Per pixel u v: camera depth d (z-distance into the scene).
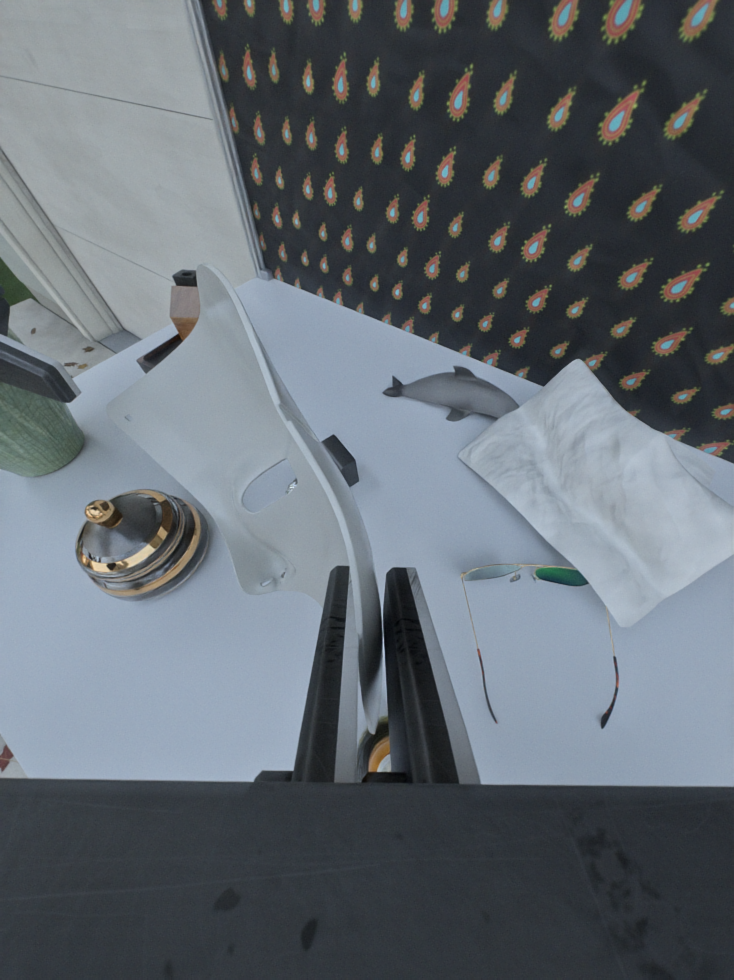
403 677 0.059
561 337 0.454
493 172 0.374
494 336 0.509
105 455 0.443
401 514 0.395
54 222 1.473
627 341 0.412
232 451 0.164
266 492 0.411
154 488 0.414
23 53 0.854
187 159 0.775
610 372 0.448
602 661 0.310
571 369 0.397
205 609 0.335
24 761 0.269
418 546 0.373
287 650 0.315
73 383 0.145
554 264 0.401
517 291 0.446
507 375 0.534
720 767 0.268
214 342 0.134
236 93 0.479
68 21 0.701
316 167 0.487
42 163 1.173
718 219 0.304
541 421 0.409
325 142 0.455
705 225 0.311
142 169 0.886
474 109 0.347
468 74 0.332
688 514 0.292
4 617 0.330
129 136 0.836
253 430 0.154
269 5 0.386
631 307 0.386
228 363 0.138
